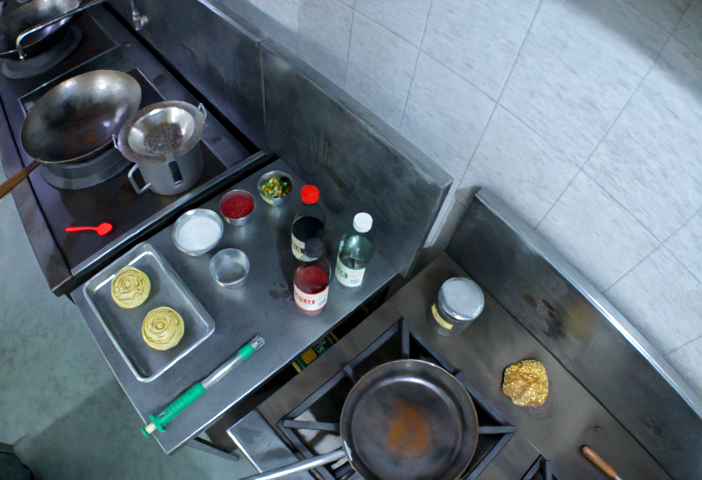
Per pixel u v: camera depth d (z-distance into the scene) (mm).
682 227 587
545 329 938
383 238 984
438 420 833
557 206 789
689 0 395
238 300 948
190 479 1473
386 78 955
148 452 1501
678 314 670
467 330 981
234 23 925
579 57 581
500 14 642
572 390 922
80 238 1026
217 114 1398
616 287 769
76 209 1070
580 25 547
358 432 808
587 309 799
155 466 1477
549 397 910
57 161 1054
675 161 543
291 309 951
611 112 592
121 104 1207
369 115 790
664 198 591
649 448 834
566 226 797
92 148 1153
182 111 1071
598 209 714
